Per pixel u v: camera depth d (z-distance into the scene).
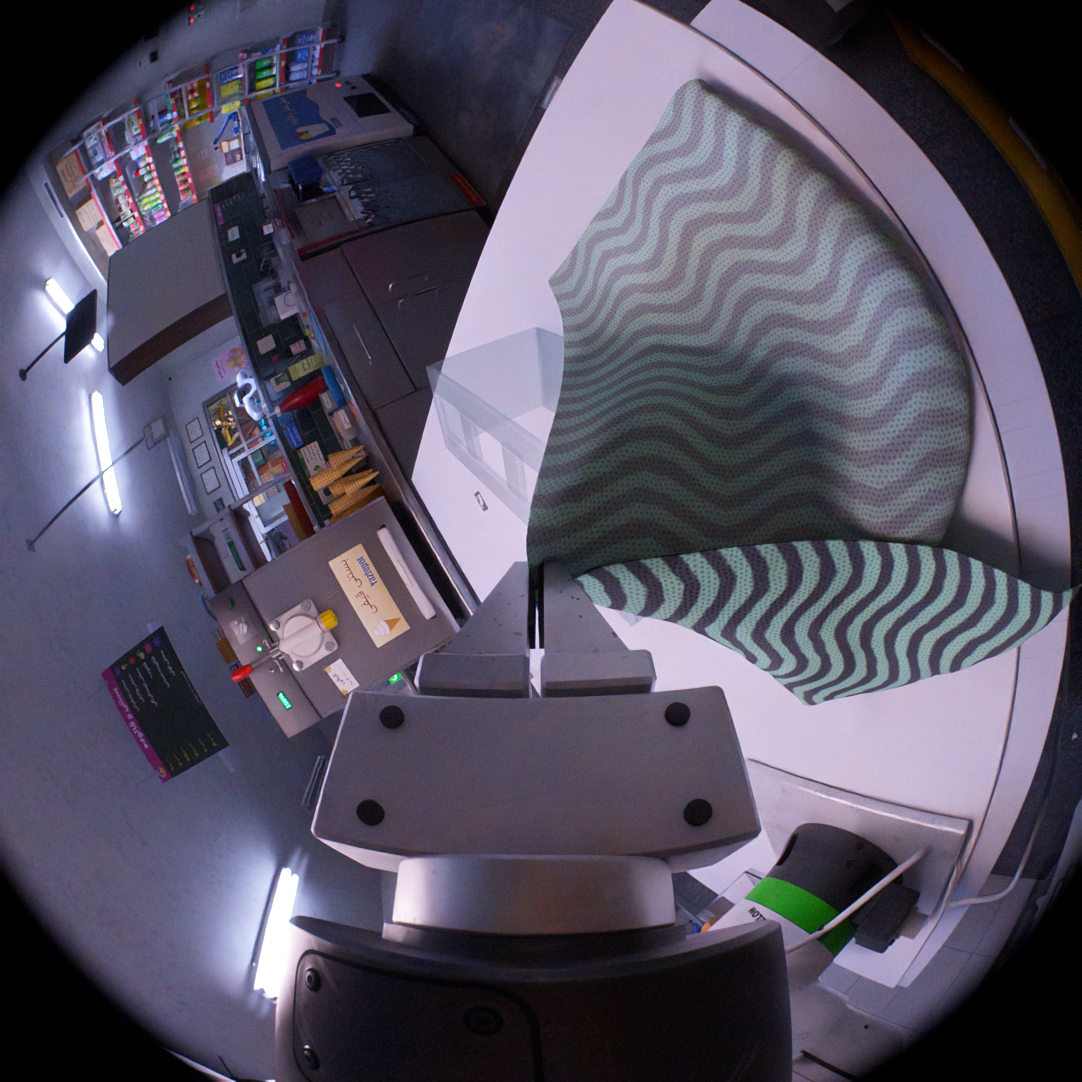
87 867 0.398
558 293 0.248
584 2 0.429
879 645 0.146
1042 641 0.075
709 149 0.107
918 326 0.086
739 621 0.163
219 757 2.049
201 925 0.753
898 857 0.170
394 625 1.222
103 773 0.872
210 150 1.656
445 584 1.322
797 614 0.154
